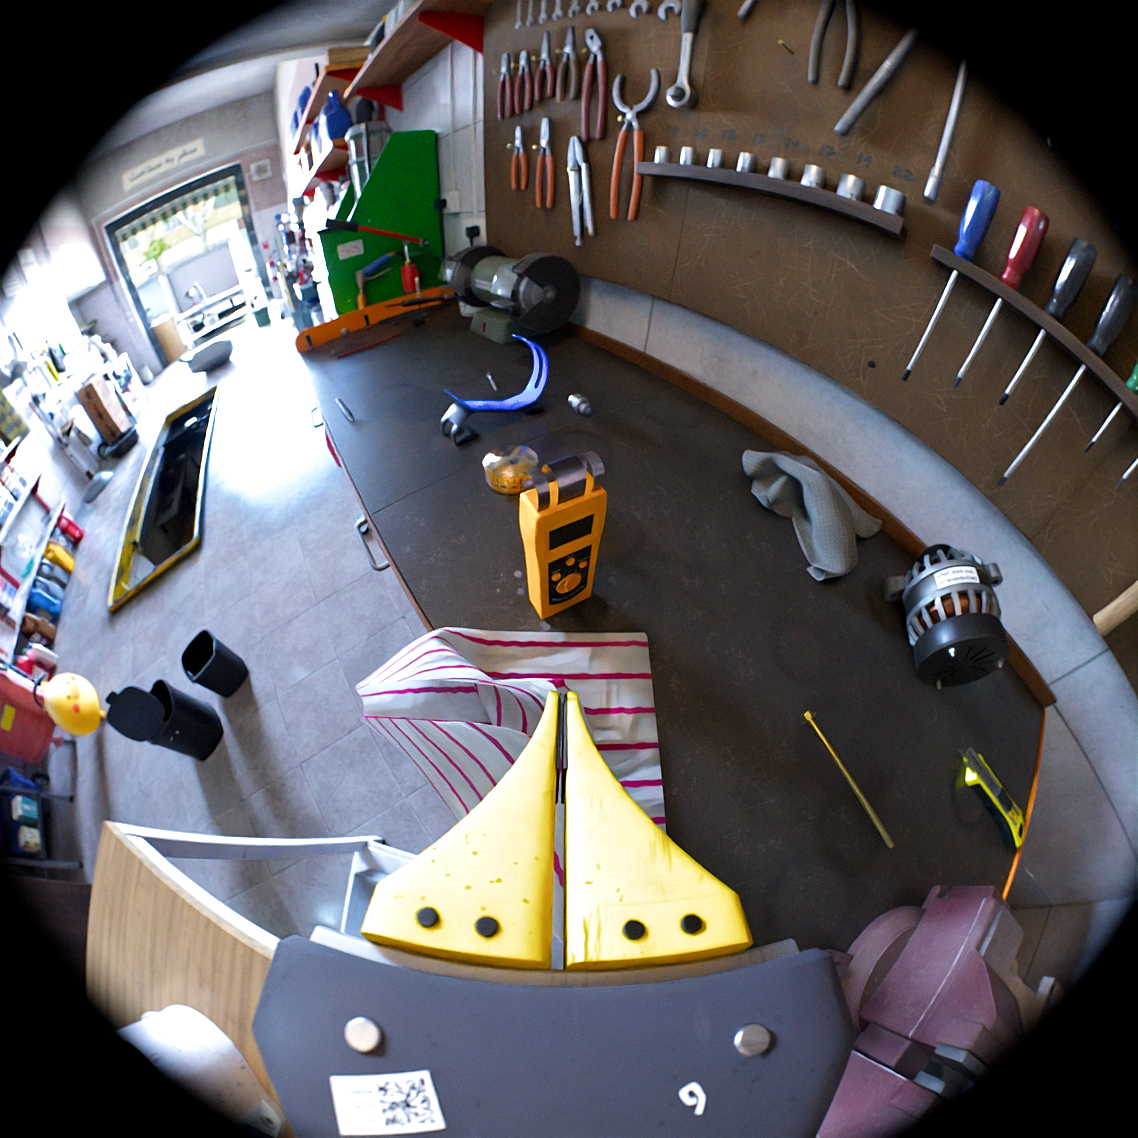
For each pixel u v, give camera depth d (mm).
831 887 210
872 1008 112
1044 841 272
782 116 202
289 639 1194
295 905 672
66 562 1163
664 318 608
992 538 327
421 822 903
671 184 383
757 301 427
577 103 348
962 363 251
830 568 394
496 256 681
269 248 3657
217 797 806
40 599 868
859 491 474
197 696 996
